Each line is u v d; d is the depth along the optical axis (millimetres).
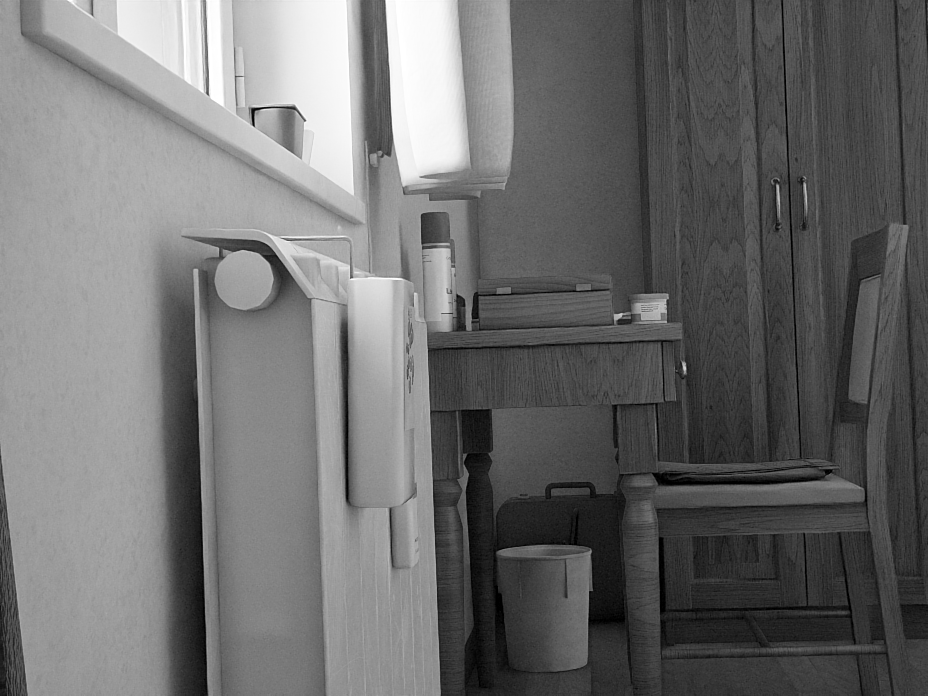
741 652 2669
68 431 918
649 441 2497
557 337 2487
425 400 1765
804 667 3358
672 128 3660
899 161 3618
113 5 1530
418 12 1987
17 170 854
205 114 1222
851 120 3623
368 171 2177
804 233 3628
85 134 971
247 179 1424
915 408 3601
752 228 3644
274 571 1123
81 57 936
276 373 1125
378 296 1187
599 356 2493
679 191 3663
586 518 4025
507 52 2068
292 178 1568
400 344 1190
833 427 3030
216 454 1128
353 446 1188
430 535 1761
